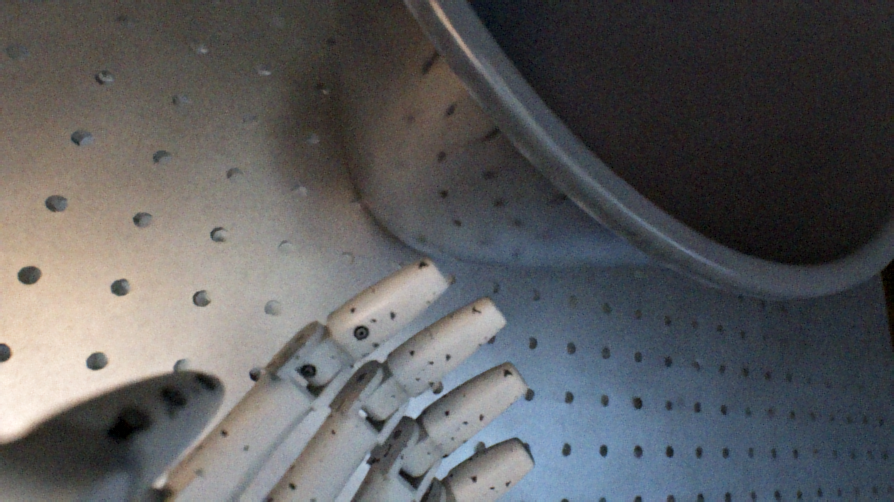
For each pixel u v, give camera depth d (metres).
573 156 0.084
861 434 0.599
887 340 0.683
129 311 0.268
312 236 0.325
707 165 0.258
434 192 0.170
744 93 0.252
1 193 0.252
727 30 0.261
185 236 0.289
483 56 0.079
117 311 0.265
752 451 0.496
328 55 0.359
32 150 0.262
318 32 0.359
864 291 0.680
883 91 0.192
